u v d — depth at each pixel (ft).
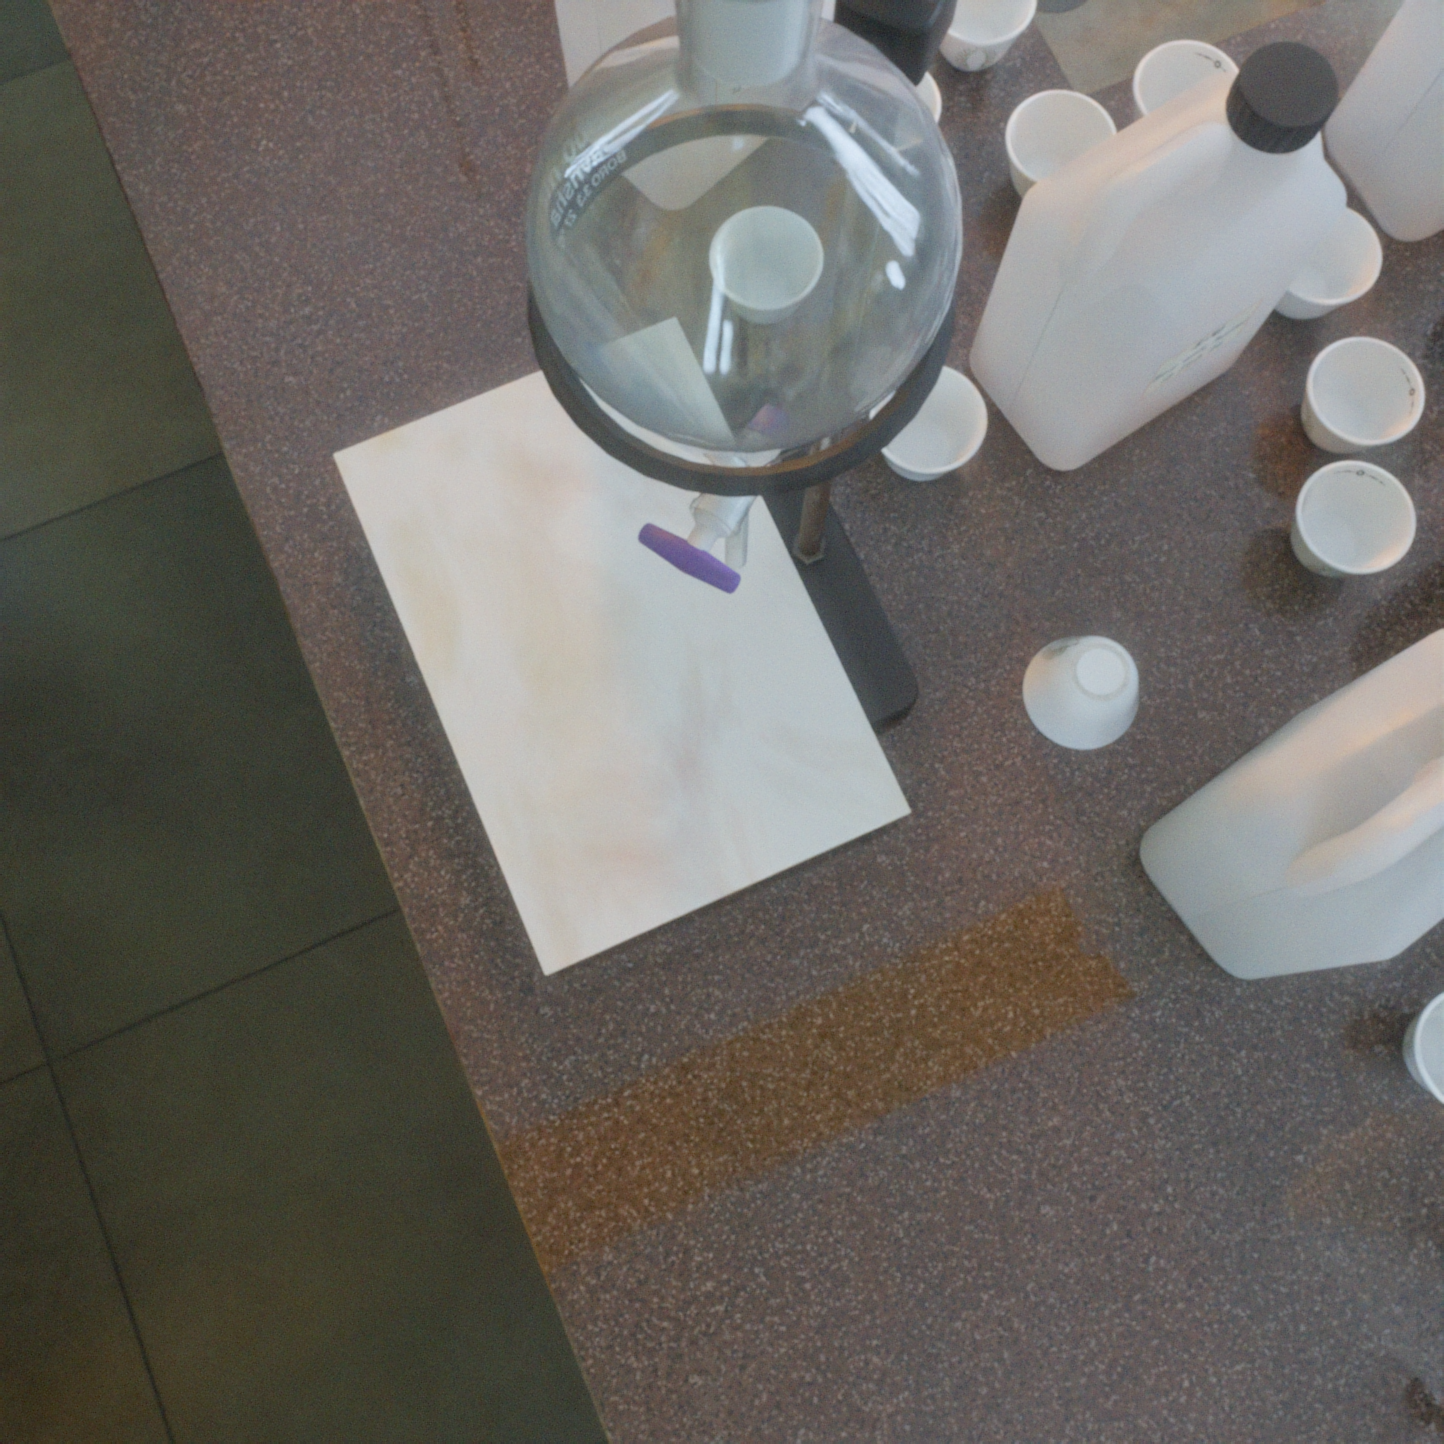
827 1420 2.305
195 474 5.810
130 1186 5.185
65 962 5.365
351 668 2.583
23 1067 5.277
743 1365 2.323
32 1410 5.014
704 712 2.472
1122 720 2.501
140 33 2.879
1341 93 2.867
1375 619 2.618
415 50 2.875
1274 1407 2.314
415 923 2.480
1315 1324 2.343
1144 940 2.483
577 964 2.467
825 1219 2.375
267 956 5.375
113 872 5.442
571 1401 5.033
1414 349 2.741
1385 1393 2.320
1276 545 2.649
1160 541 2.649
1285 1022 2.453
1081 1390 2.318
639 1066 2.429
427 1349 5.068
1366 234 2.639
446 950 2.470
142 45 2.873
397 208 2.794
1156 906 2.496
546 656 2.492
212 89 2.851
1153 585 2.630
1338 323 2.752
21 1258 5.127
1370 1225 2.379
